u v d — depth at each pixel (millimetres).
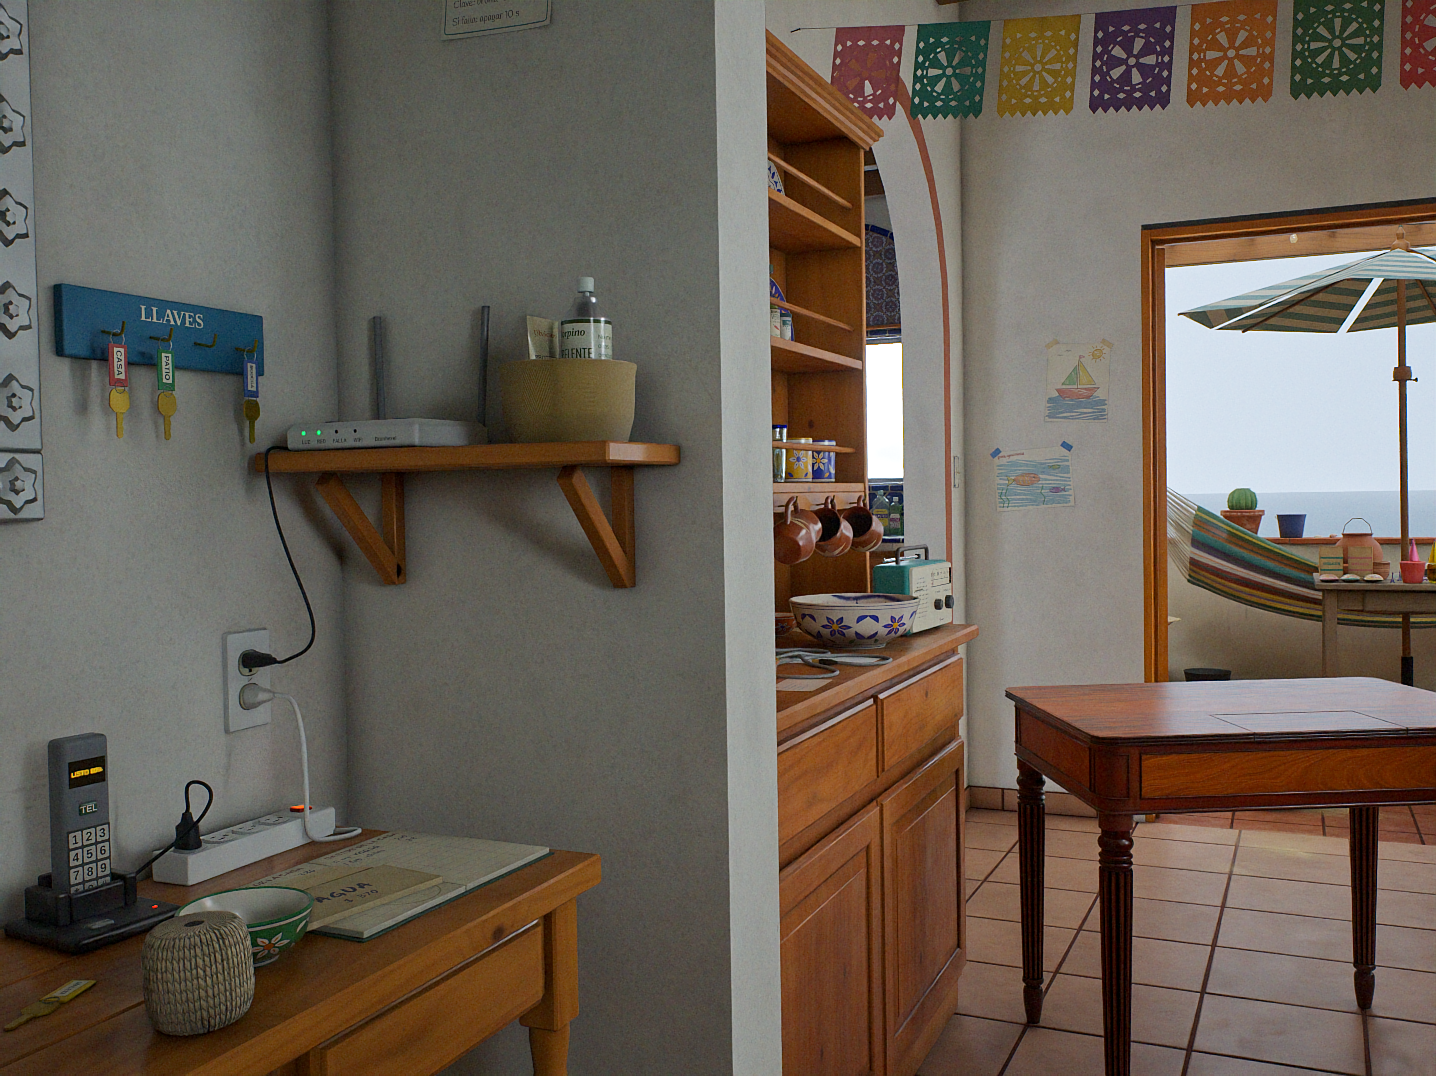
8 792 1217
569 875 1330
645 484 1469
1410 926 3458
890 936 2360
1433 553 6220
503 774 1559
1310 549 7325
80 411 1291
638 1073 1499
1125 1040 2350
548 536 1523
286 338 1557
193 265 1425
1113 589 4603
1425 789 2360
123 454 1338
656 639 1471
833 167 2992
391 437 1411
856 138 2903
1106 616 4615
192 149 1424
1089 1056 2702
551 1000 1345
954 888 2812
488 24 1530
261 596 1517
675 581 1458
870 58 3735
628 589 1483
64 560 1274
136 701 1352
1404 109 4188
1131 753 2323
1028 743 2766
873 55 3762
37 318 1225
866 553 2994
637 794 1487
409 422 1402
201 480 1434
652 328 1459
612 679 1495
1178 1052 2713
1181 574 7606
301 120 1582
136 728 1352
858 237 2974
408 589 1606
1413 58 2603
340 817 1642
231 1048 912
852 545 2862
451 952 1143
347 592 1644
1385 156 4215
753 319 1515
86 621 1297
